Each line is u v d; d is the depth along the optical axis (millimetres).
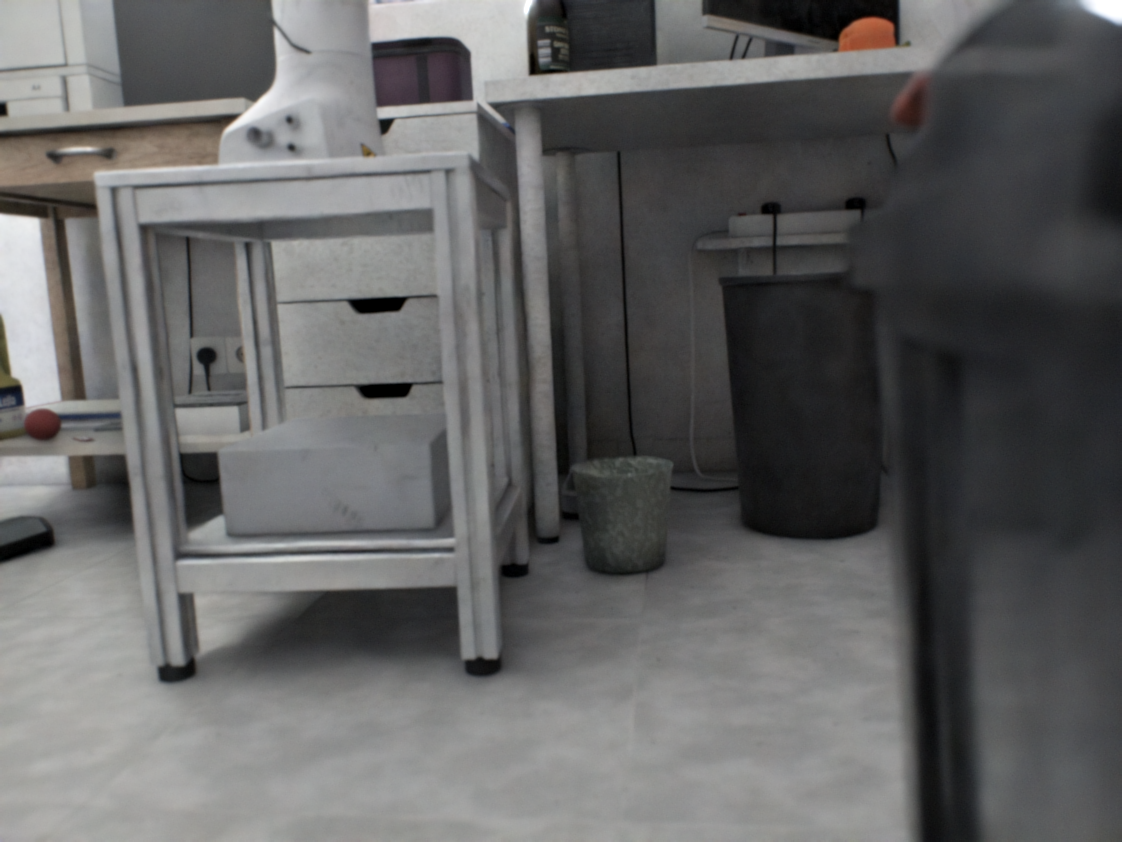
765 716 893
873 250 430
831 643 1063
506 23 1981
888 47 1431
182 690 1016
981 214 243
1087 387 216
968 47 341
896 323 466
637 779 790
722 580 1306
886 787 760
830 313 1407
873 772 783
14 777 842
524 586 1320
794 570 1335
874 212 427
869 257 442
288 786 805
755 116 1625
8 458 2273
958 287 269
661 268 2016
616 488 1323
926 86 445
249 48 1583
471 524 997
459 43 1447
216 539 1063
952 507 440
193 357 2145
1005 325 278
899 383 475
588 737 867
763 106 1535
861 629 1101
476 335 960
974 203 250
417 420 1235
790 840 694
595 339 2057
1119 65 210
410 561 1002
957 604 444
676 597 1244
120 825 756
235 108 1452
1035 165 199
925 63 1317
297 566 1010
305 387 1511
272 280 1343
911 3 1875
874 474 1498
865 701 915
